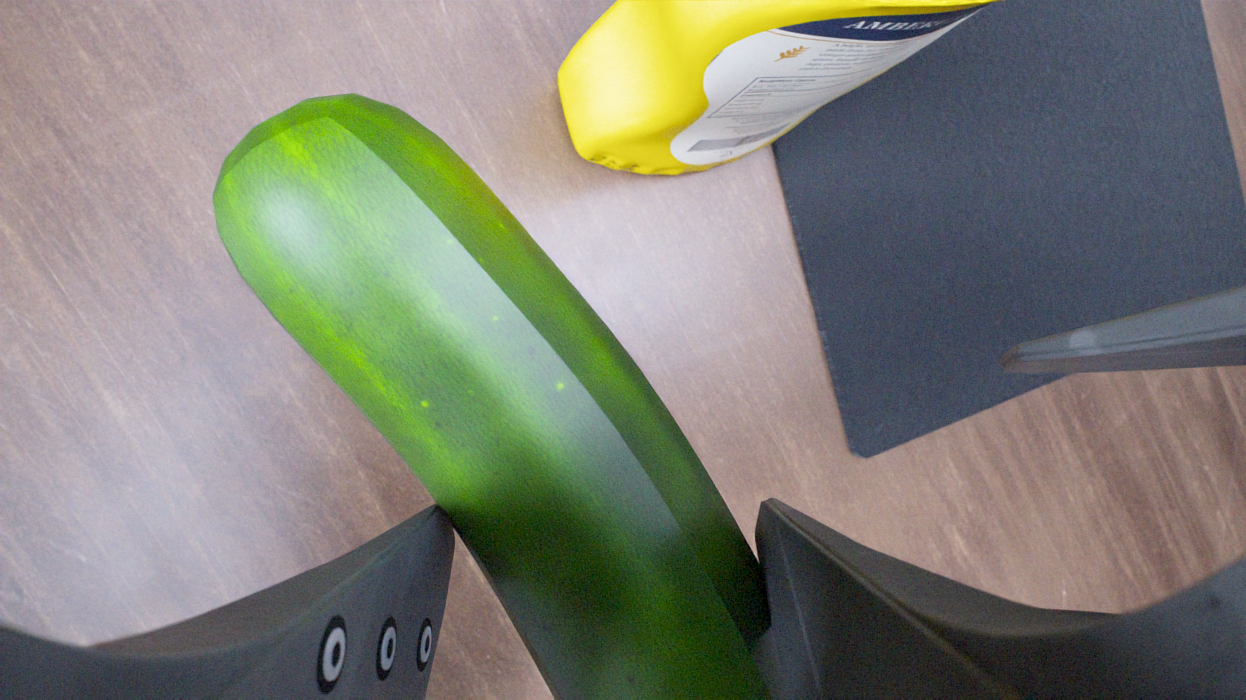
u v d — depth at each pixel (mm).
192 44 233
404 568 114
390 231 111
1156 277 386
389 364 117
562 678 134
